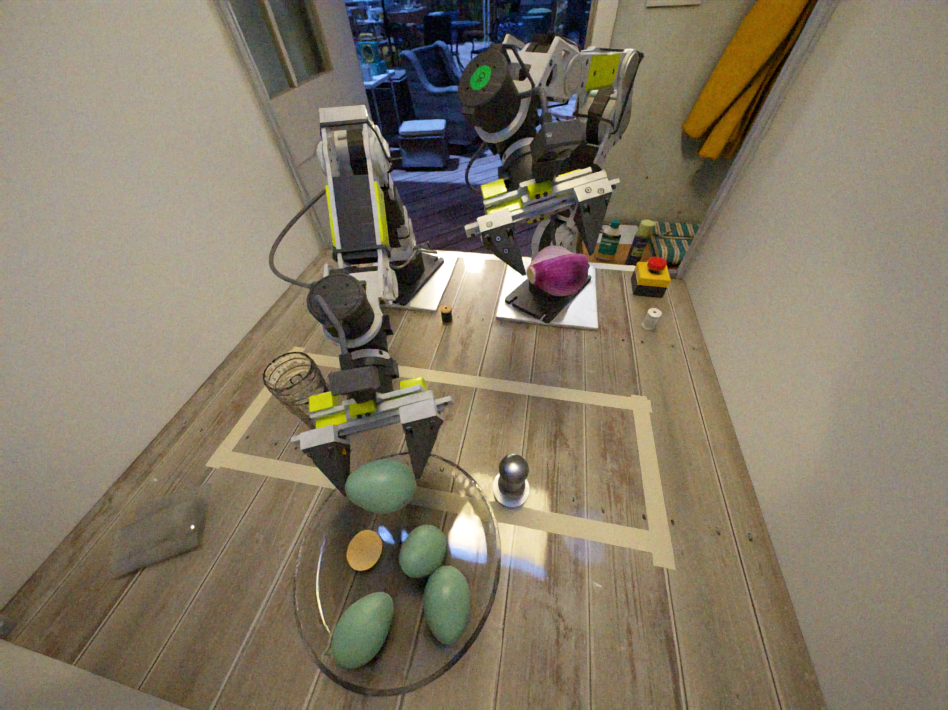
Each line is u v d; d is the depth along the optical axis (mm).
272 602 442
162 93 554
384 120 3533
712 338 677
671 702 366
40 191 435
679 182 1401
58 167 448
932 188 324
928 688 279
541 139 342
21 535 459
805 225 475
